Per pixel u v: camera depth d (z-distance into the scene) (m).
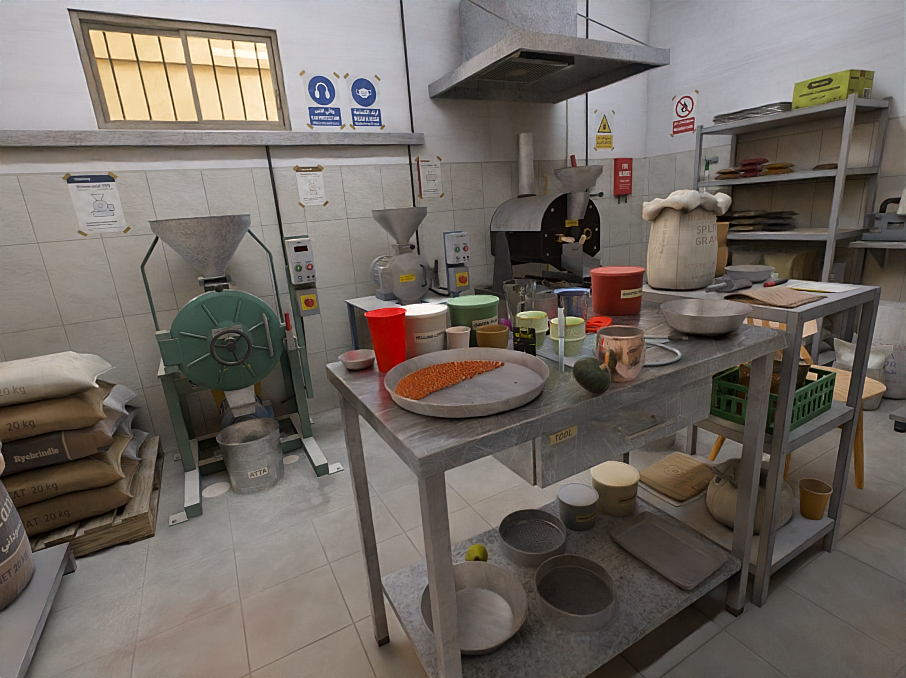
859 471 1.839
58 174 2.164
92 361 1.934
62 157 2.159
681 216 1.404
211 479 2.307
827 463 2.047
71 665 1.359
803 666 1.195
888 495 1.811
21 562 1.494
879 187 2.650
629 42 3.611
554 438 0.845
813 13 2.760
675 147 3.679
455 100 3.024
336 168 2.754
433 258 3.179
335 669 1.284
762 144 3.133
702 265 1.438
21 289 2.184
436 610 0.794
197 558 1.761
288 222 2.687
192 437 2.605
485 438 0.727
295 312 2.322
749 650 1.248
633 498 1.503
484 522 1.837
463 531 1.795
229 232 2.133
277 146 2.580
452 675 0.831
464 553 1.400
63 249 2.228
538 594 1.183
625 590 1.224
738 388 1.349
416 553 1.698
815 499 1.498
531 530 1.458
